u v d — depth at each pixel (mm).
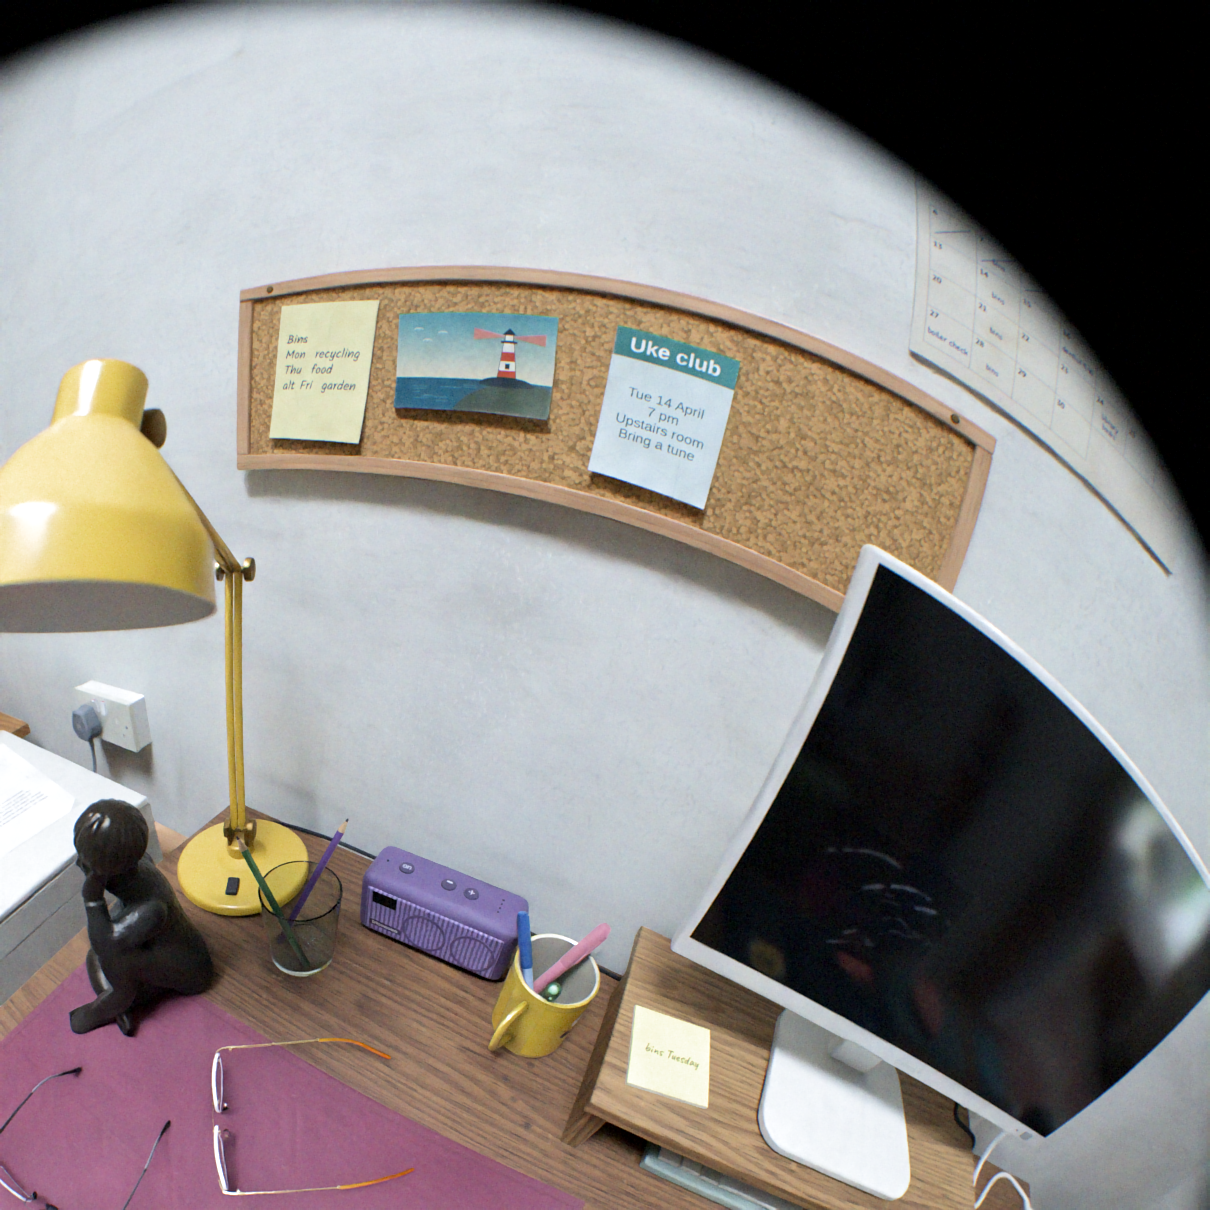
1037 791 134
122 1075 461
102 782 702
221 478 461
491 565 408
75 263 289
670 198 110
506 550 392
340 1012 527
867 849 229
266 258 262
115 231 250
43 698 907
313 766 670
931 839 197
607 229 155
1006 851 163
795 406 184
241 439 404
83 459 141
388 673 533
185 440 443
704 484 262
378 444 363
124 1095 448
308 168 173
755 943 311
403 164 156
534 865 590
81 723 771
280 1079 474
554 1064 497
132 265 287
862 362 126
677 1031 406
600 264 182
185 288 303
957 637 135
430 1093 474
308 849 682
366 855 677
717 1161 332
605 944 601
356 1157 429
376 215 205
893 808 206
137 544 155
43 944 612
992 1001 204
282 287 273
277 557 501
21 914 563
